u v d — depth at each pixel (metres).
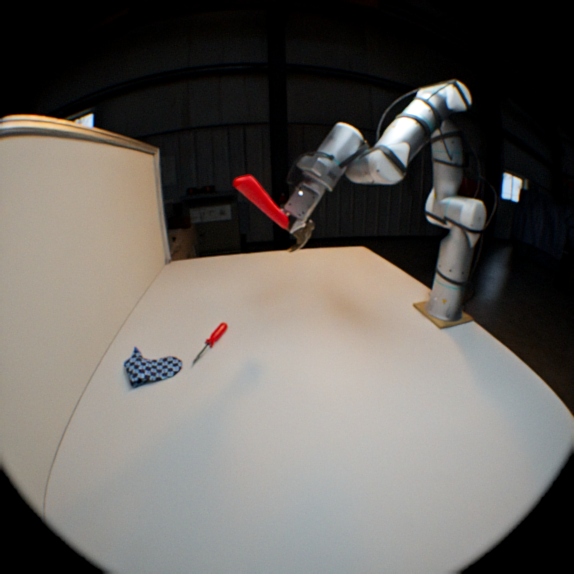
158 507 0.299
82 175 0.565
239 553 0.242
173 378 0.610
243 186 0.548
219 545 0.252
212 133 3.936
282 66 3.242
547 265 3.871
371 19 2.602
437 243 5.222
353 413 0.504
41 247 0.411
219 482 0.364
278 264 1.389
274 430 0.475
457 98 0.468
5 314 0.284
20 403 0.277
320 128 4.212
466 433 0.400
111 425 0.448
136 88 3.299
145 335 0.788
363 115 4.297
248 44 3.306
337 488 0.350
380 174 0.549
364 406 0.519
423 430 0.435
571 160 4.051
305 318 0.876
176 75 3.260
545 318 2.091
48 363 0.406
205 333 0.803
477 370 0.566
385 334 0.767
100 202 0.696
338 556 0.232
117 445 0.404
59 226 0.481
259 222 4.815
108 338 0.724
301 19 3.113
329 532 0.275
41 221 0.404
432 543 0.211
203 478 0.368
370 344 0.726
